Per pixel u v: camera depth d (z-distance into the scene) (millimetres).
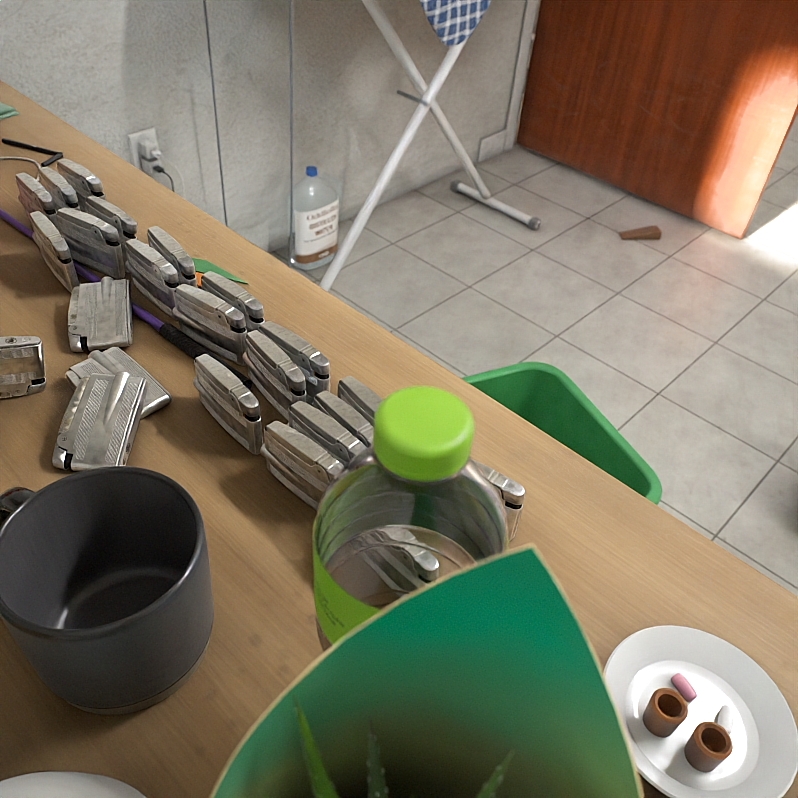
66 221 598
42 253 607
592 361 1930
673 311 2117
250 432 460
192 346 534
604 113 2541
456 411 216
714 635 381
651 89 2391
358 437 436
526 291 2147
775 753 345
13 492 355
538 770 196
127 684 327
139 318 571
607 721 174
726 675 375
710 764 335
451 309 2060
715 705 366
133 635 304
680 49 2273
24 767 331
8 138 779
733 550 1510
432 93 1911
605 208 2543
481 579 172
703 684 374
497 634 180
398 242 2302
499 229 2397
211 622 367
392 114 2294
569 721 182
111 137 1674
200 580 331
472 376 1085
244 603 397
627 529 449
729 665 376
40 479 450
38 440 473
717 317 2108
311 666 181
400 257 2240
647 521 455
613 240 2388
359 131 2229
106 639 298
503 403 1134
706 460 1692
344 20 1977
